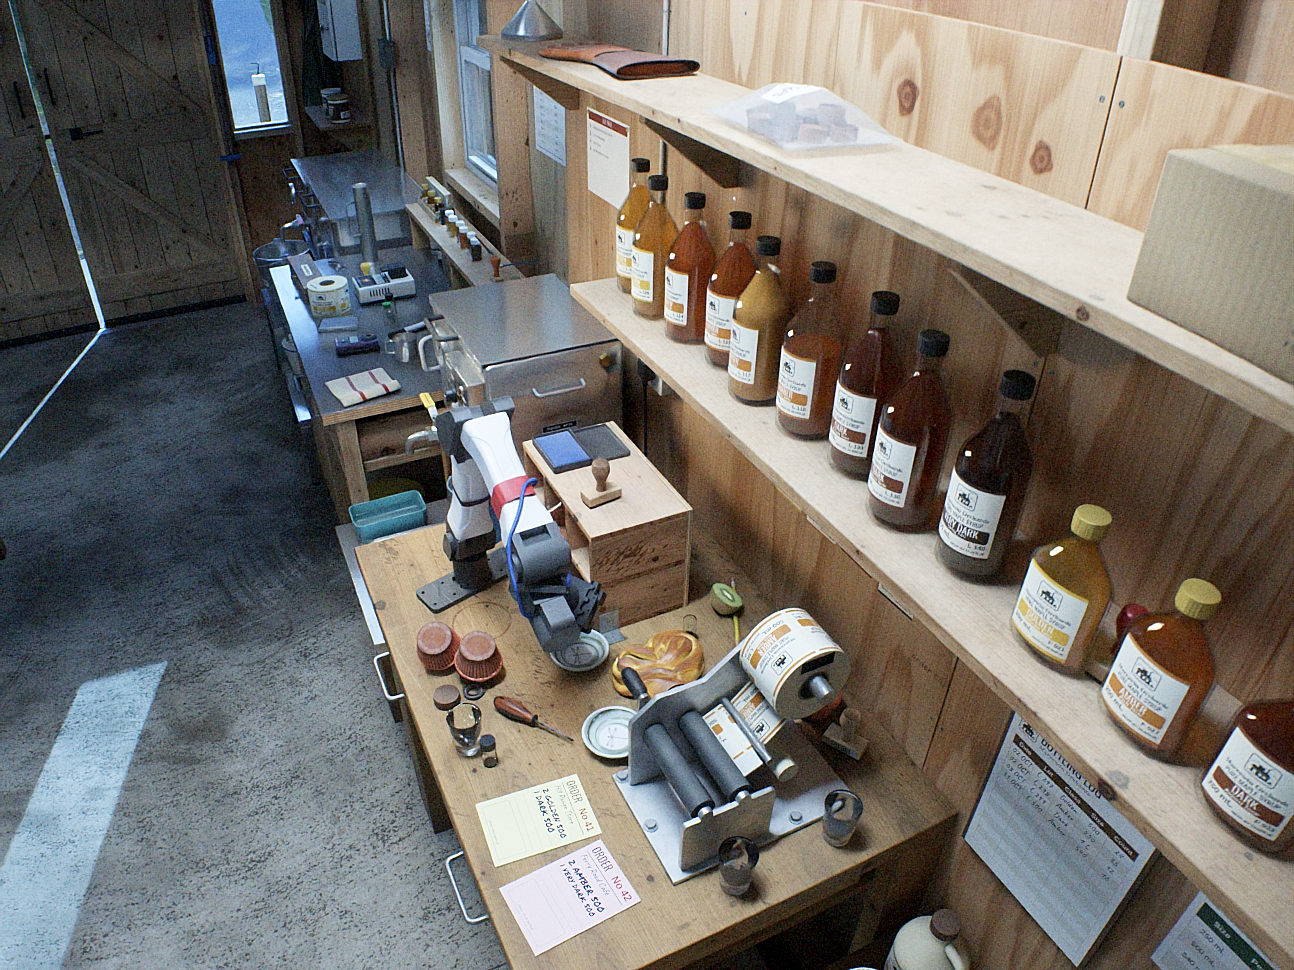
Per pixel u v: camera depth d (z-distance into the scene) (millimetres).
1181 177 560
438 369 2238
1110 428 849
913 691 1255
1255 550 735
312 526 3216
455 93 2850
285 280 2803
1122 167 764
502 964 1907
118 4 3894
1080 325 852
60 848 2087
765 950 1941
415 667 1433
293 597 2897
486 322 1806
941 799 1232
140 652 2667
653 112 1138
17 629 2728
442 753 1292
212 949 1901
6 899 1959
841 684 1169
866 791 1245
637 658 1422
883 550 961
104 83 4042
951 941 1173
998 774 1097
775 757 1203
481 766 1274
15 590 2883
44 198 4176
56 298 4425
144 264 4566
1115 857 940
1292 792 604
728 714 1205
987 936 1218
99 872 2041
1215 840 657
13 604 2825
